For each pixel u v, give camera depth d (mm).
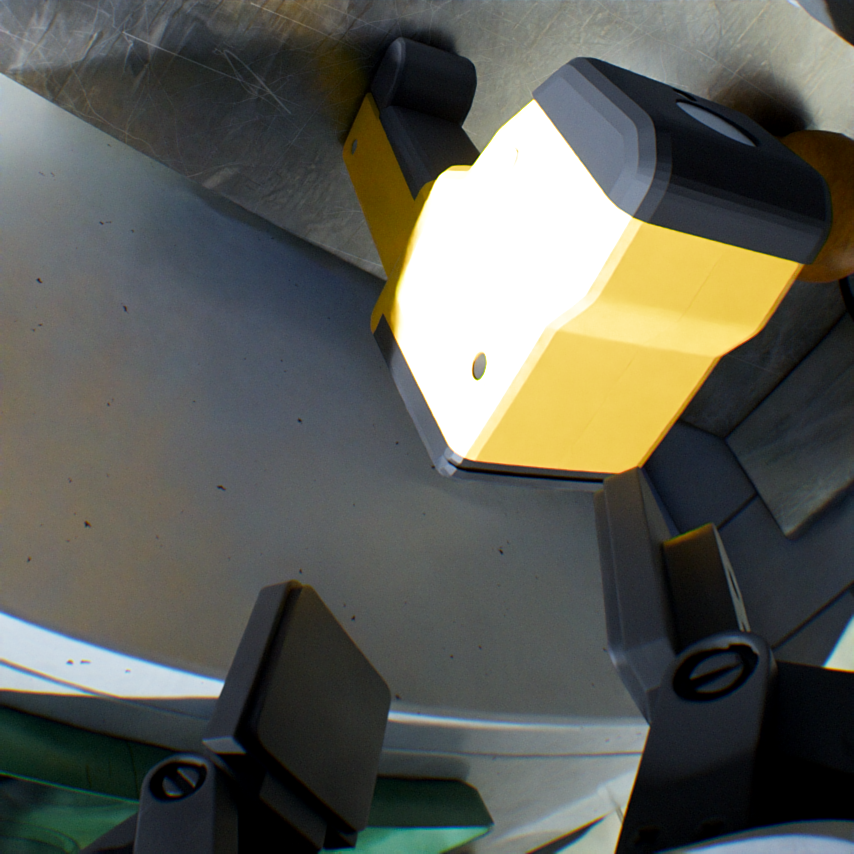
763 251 187
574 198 192
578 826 402
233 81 354
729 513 507
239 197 377
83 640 210
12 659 210
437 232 246
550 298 190
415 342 241
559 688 311
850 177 373
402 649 286
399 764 285
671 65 393
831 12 279
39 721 224
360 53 360
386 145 329
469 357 213
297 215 386
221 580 266
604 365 201
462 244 231
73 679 219
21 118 417
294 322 437
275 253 482
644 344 201
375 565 321
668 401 213
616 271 181
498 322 206
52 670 215
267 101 361
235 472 318
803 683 73
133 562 248
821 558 435
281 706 104
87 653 212
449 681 283
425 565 339
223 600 258
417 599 317
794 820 68
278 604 123
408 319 247
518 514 415
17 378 282
